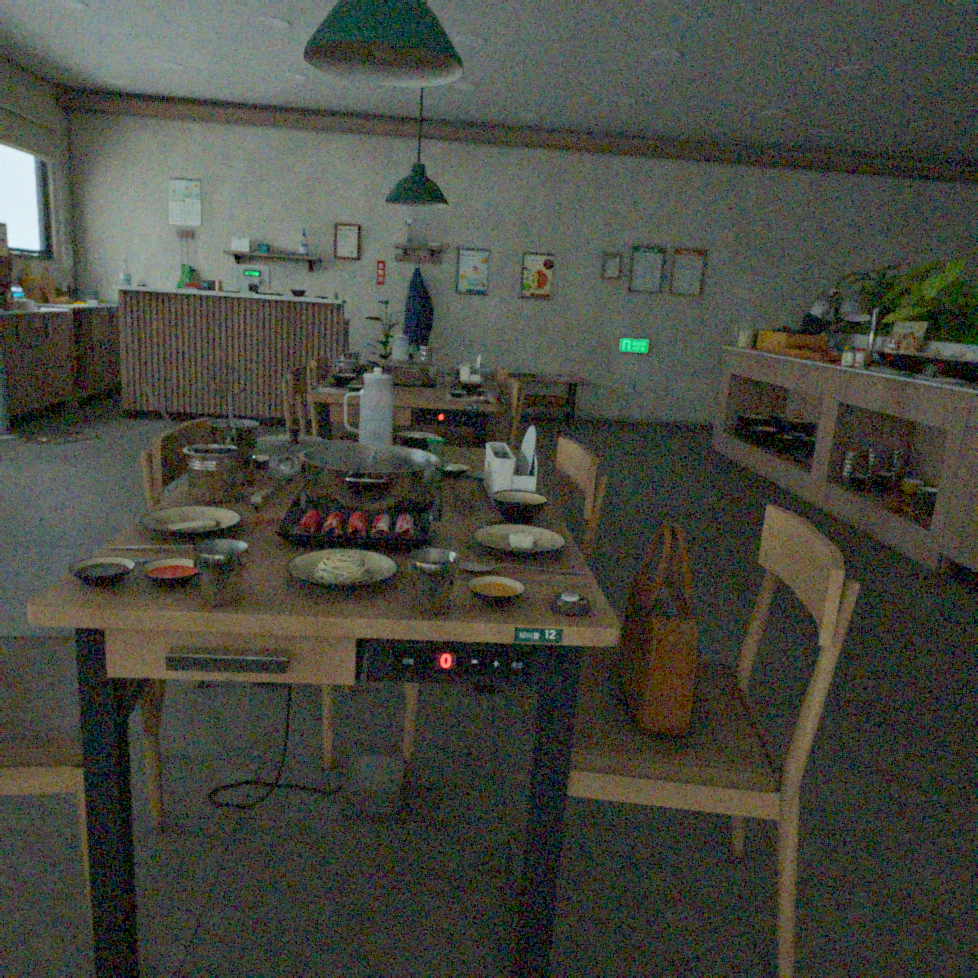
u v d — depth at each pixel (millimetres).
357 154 7597
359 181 7655
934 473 4755
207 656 1060
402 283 7901
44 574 3104
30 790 1244
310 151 7567
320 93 6786
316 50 1517
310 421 6726
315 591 1152
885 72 5211
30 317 6039
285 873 1609
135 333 6447
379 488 1551
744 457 6328
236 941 1435
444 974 1395
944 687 2647
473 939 1475
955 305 5046
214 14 4959
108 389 7675
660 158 7766
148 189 7562
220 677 1095
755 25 4529
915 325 5187
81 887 1537
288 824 1756
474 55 5438
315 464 1568
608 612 1147
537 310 8039
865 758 2181
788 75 5414
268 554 1297
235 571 1066
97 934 1208
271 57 5812
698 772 1283
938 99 5741
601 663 1621
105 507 4050
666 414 8369
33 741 1227
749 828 1849
